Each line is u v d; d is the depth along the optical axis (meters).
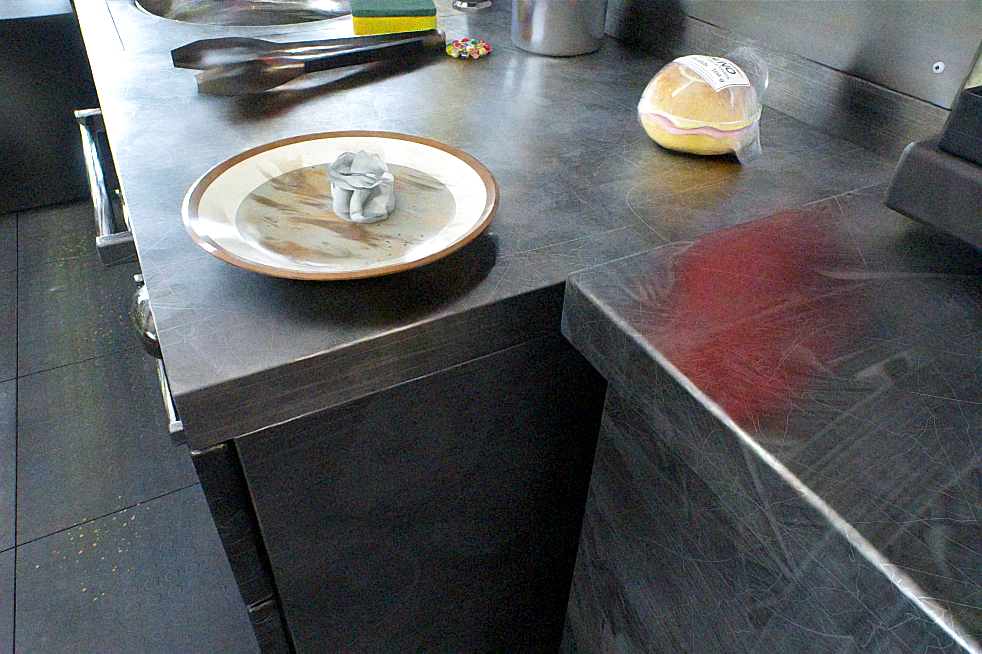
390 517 0.460
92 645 1.113
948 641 0.204
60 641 1.117
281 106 0.612
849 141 0.578
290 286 0.396
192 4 1.007
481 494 0.496
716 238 0.373
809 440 0.258
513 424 0.467
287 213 0.450
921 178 0.354
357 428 0.397
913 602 0.211
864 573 0.225
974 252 0.367
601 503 0.421
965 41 0.481
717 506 0.318
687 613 0.367
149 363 1.643
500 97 0.644
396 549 0.485
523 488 0.519
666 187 0.507
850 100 0.567
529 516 0.547
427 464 0.447
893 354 0.299
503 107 0.625
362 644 0.535
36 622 1.141
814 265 0.353
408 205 0.463
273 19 1.081
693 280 0.340
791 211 0.398
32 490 1.347
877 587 0.222
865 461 0.250
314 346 0.355
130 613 1.155
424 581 0.527
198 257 0.417
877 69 0.540
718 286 0.336
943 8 0.488
